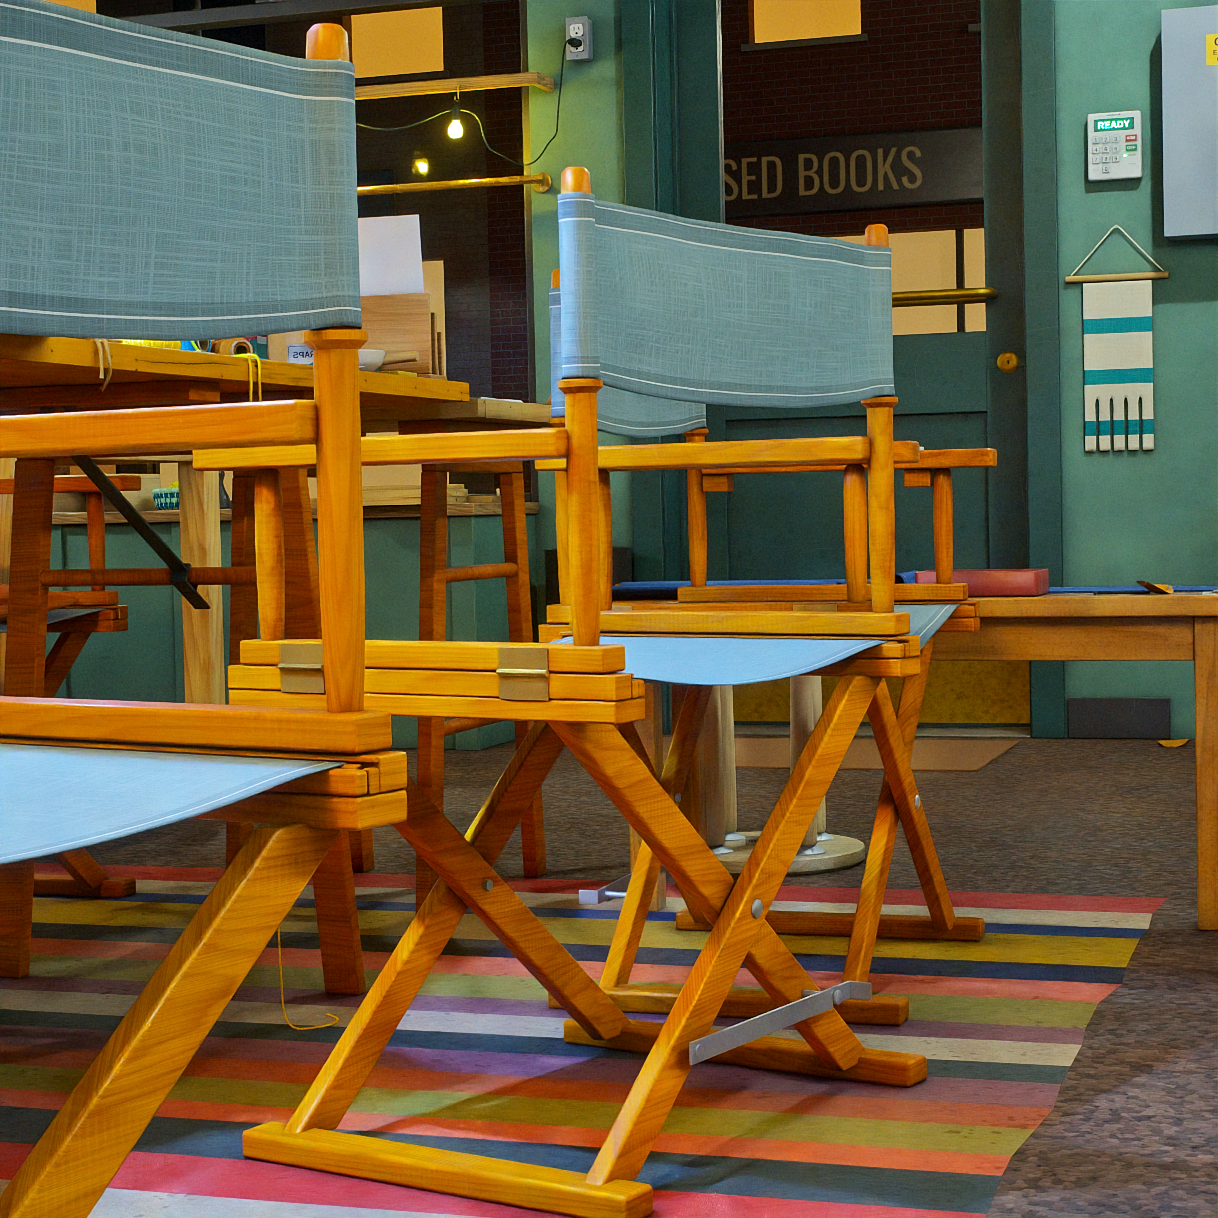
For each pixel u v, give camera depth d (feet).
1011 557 19.164
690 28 19.825
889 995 9.091
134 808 4.074
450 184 19.754
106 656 19.728
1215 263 18.054
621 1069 7.997
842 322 7.435
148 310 3.956
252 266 4.176
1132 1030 8.410
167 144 3.955
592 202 6.207
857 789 15.592
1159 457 18.255
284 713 4.382
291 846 4.260
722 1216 6.324
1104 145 18.191
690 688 10.118
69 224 3.776
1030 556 18.560
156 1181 6.779
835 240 7.333
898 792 9.250
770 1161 6.840
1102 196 18.303
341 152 4.301
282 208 4.231
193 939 4.081
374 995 7.285
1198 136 17.703
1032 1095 7.525
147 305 3.953
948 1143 6.988
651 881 9.415
